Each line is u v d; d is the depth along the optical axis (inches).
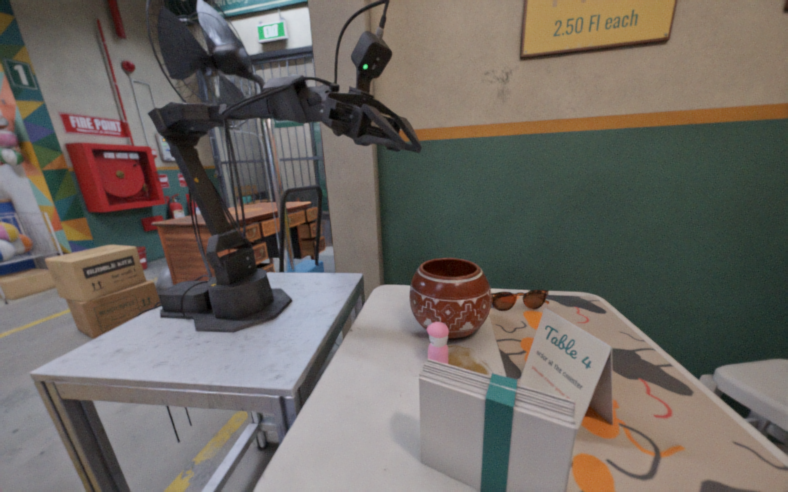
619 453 13.00
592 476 12.10
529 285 43.41
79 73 115.33
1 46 95.79
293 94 18.39
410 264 47.01
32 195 110.63
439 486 11.98
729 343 39.25
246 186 243.81
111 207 119.41
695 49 31.72
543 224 40.50
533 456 10.11
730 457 12.64
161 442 45.50
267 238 104.15
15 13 98.58
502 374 18.20
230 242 24.74
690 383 16.85
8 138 99.52
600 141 36.15
